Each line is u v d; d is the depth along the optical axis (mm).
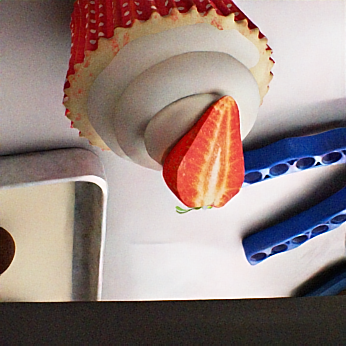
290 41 310
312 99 343
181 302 131
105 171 349
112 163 345
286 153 350
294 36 308
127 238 397
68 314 128
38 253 380
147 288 443
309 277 481
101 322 127
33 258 383
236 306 130
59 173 317
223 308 129
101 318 128
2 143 318
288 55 316
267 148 355
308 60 322
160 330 125
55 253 384
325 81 335
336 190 408
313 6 297
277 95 335
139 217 384
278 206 407
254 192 391
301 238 417
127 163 348
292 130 357
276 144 354
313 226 404
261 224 417
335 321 126
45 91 300
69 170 319
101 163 331
